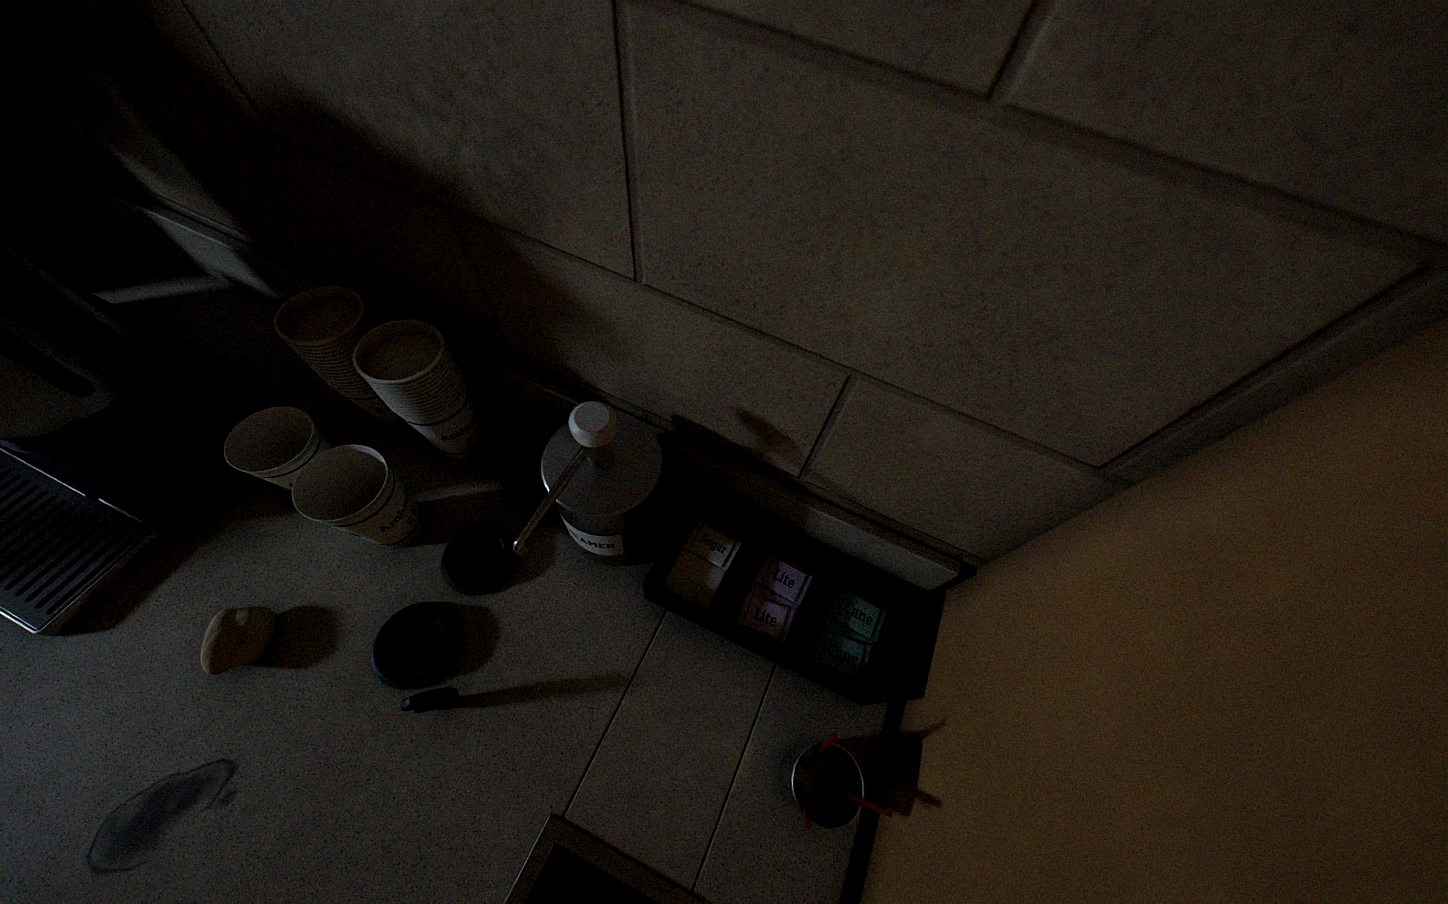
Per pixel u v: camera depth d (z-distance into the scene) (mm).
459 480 693
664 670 600
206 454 618
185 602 586
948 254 303
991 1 210
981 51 224
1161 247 254
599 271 448
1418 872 168
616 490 511
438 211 476
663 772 550
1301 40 185
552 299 512
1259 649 247
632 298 458
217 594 593
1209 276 256
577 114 333
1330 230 223
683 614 614
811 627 639
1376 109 190
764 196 324
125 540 591
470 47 328
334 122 439
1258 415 302
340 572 619
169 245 798
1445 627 187
